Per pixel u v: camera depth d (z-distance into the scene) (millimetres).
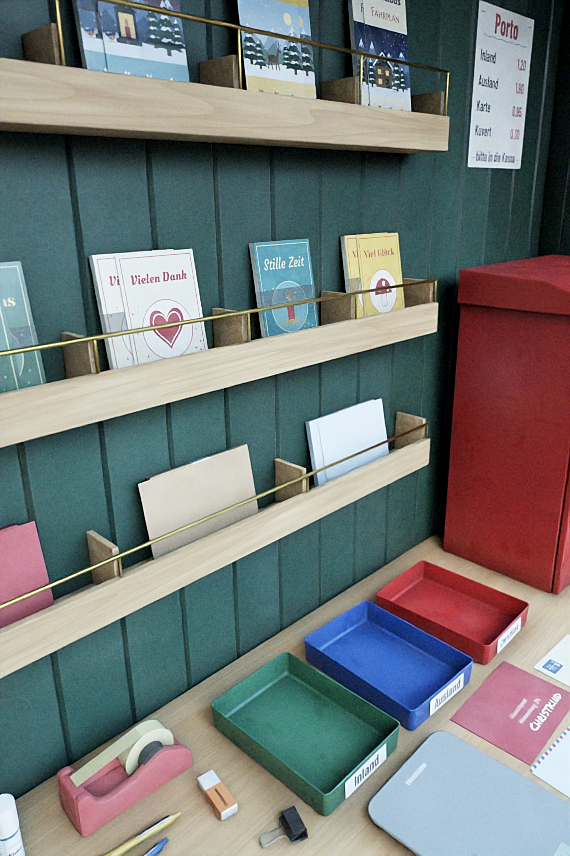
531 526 1165
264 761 815
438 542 1353
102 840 735
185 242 786
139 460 809
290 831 732
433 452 1316
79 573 702
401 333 1020
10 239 641
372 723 876
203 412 865
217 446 896
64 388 638
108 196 704
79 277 700
